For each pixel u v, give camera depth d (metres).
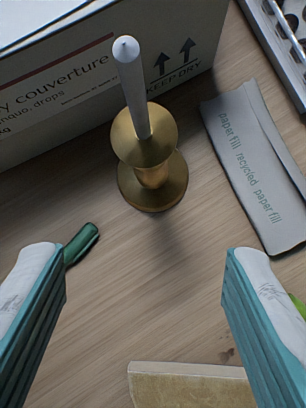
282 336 0.082
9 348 0.079
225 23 0.424
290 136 0.406
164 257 0.396
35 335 0.094
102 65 0.299
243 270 0.107
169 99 0.416
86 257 0.400
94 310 0.393
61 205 0.407
